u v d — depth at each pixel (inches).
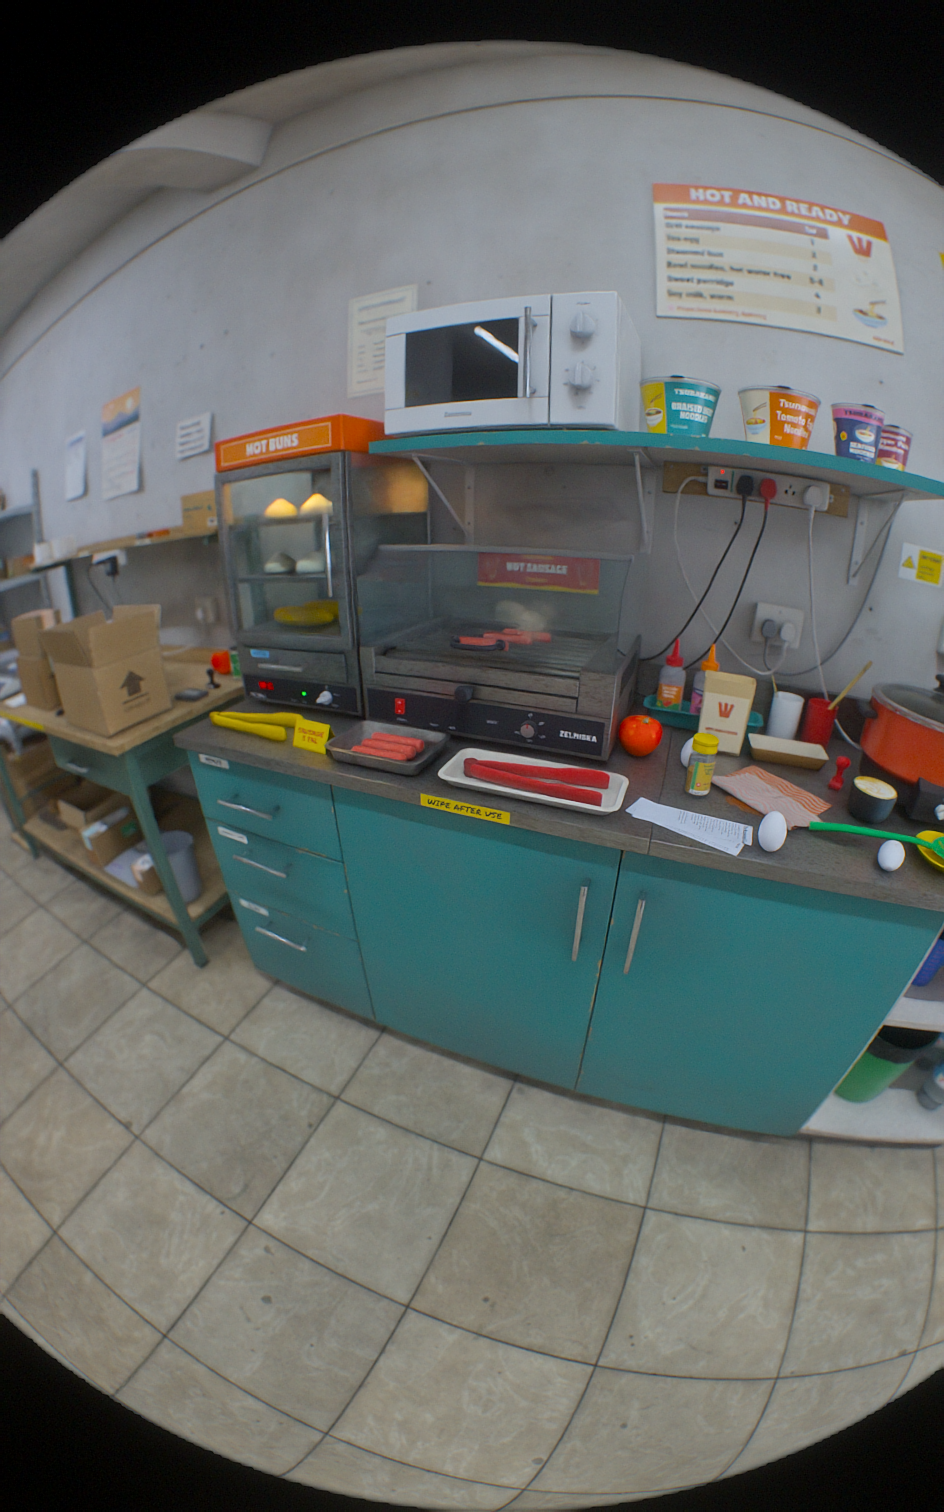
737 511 40.33
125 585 71.05
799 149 18.24
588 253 33.30
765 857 28.42
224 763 42.44
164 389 53.11
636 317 35.26
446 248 36.38
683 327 34.39
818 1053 33.39
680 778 36.88
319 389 47.48
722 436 37.88
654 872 31.82
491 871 36.51
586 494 44.32
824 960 29.99
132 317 48.80
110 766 48.81
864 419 24.53
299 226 37.83
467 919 39.53
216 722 44.05
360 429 35.41
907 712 30.08
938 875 26.14
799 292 28.78
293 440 35.06
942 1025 29.74
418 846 37.99
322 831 41.25
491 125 26.50
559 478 44.47
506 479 46.13
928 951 27.63
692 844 29.64
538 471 44.80
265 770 40.74
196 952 59.25
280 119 26.41
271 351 46.76
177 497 60.11
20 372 60.25
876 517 35.78
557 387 29.77
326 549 36.27
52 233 28.30
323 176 33.42
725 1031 35.52
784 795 34.60
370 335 43.02
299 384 47.83
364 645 41.13
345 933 46.36
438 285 38.67
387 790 35.66
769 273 28.84
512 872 35.86
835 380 31.82
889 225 20.34
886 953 28.09
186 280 44.20
